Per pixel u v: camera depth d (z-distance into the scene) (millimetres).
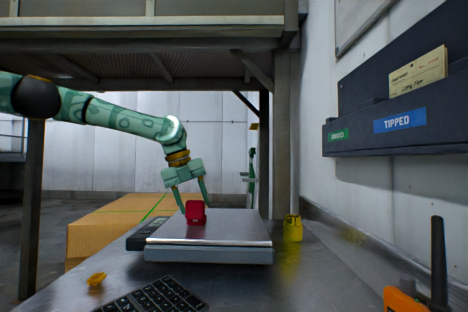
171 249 463
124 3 920
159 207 1310
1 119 5689
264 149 1617
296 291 386
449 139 259
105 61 1416
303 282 415
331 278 429
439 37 326
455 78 253
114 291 379
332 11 704
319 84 810
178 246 467
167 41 1045
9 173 5610
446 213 319
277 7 901
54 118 456
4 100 388
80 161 5575
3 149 5646
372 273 395
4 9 934
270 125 1934
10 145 5646
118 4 921
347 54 607
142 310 319
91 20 914
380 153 381
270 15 901
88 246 947
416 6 377
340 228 516
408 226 388
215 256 460
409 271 312
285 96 1008
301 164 1023
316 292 383
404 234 397
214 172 5468
